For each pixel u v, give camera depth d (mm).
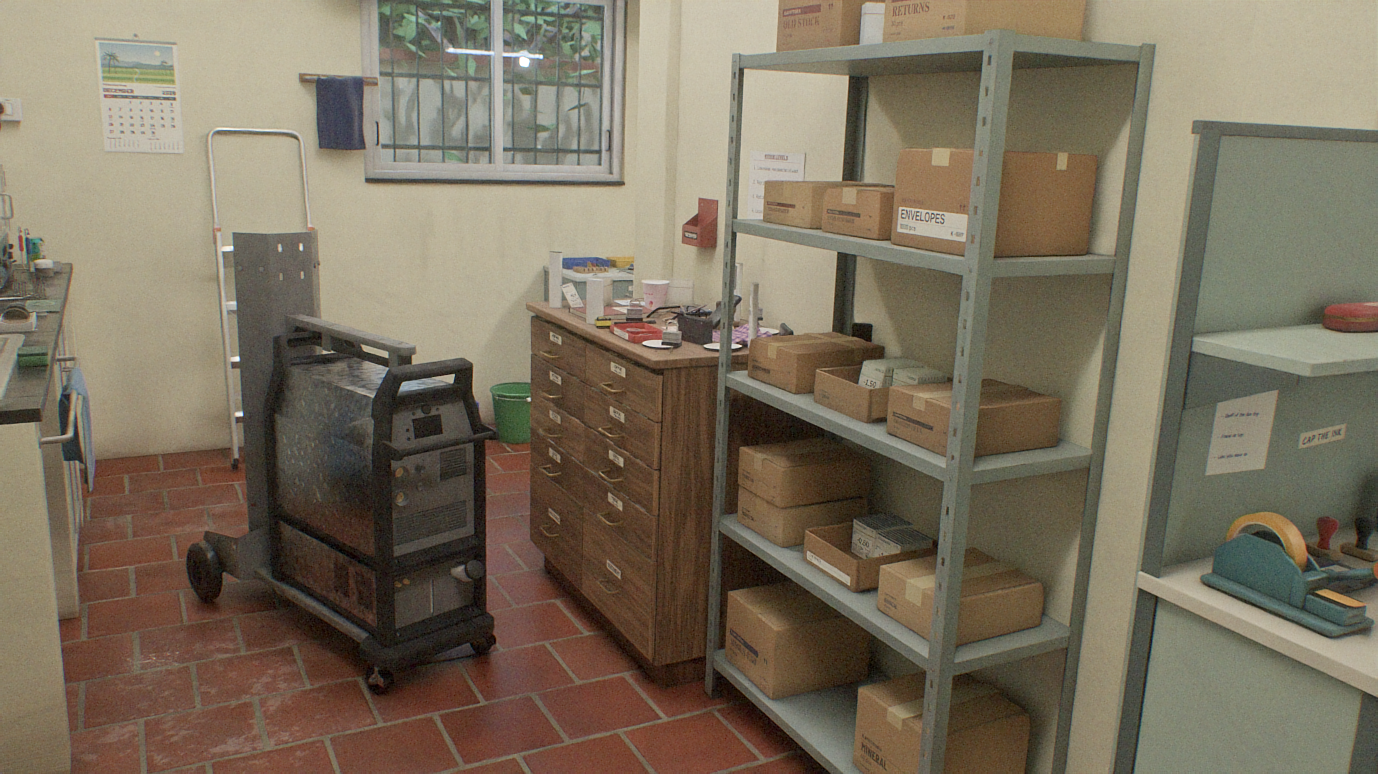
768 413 2920
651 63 3717
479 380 5473
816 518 2672
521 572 3712
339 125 4821
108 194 4551
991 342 2421
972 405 1966
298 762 2569
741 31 3268
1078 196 2053
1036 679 2372
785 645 2670
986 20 1960
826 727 2576
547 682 2981
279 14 4704
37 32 4319
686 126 3621
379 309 5169
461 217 5256
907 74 2592
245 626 3245
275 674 2971
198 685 2901
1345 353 1358
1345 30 1641
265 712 2779
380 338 2968
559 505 3440
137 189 4597
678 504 2850
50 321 3250
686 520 2872
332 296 5057
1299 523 1679
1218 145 1371
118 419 4751
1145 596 1520
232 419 4608
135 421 4784
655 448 2787
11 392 2420
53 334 3063
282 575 3231
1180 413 1448
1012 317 2359
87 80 4431
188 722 2720
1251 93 1783
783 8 2450
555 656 3134
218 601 3405
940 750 2120
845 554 2415
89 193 4519
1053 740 2340
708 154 3502
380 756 2605
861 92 2763
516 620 3350
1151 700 1529
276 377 3113
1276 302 1538
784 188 2538
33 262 4346
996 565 2314
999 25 1975
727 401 2790
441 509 2946
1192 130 1402
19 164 4385
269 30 4699
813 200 2452
